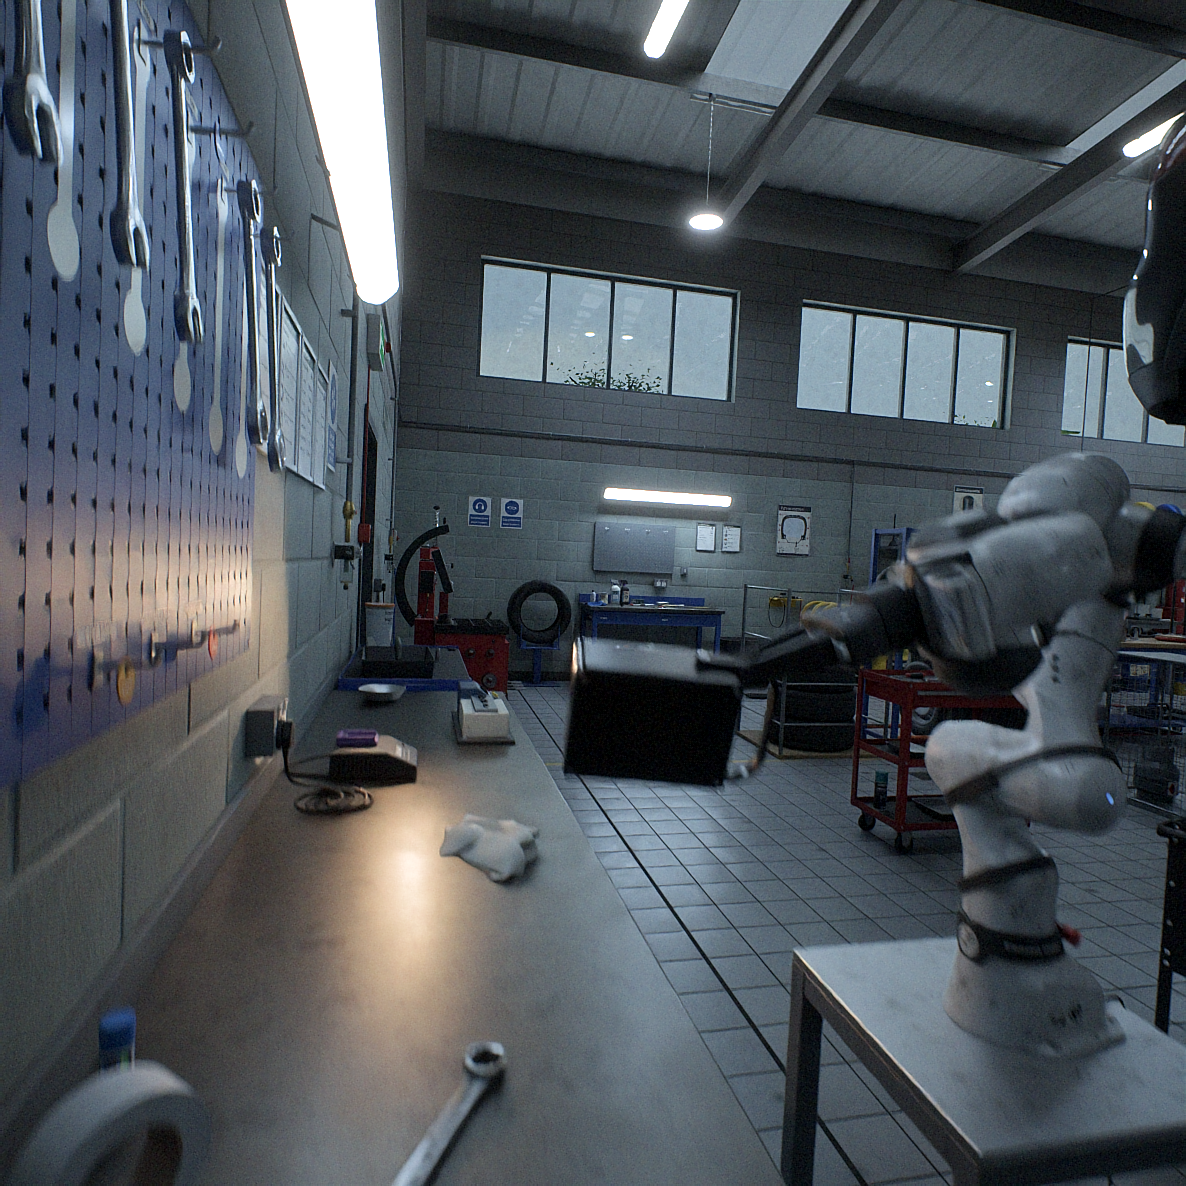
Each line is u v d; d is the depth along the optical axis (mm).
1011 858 979
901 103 7159
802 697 5711
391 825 1355
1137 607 10352
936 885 3414
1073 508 837
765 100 6932
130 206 554
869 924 3005
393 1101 678
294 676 1889
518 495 8359
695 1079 726
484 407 8229
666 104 7224
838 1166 1776
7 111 404
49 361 542
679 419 8738
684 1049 770
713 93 6815
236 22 1119
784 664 635
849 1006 1033
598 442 8535
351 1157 613
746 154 7641
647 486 8691
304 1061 725
